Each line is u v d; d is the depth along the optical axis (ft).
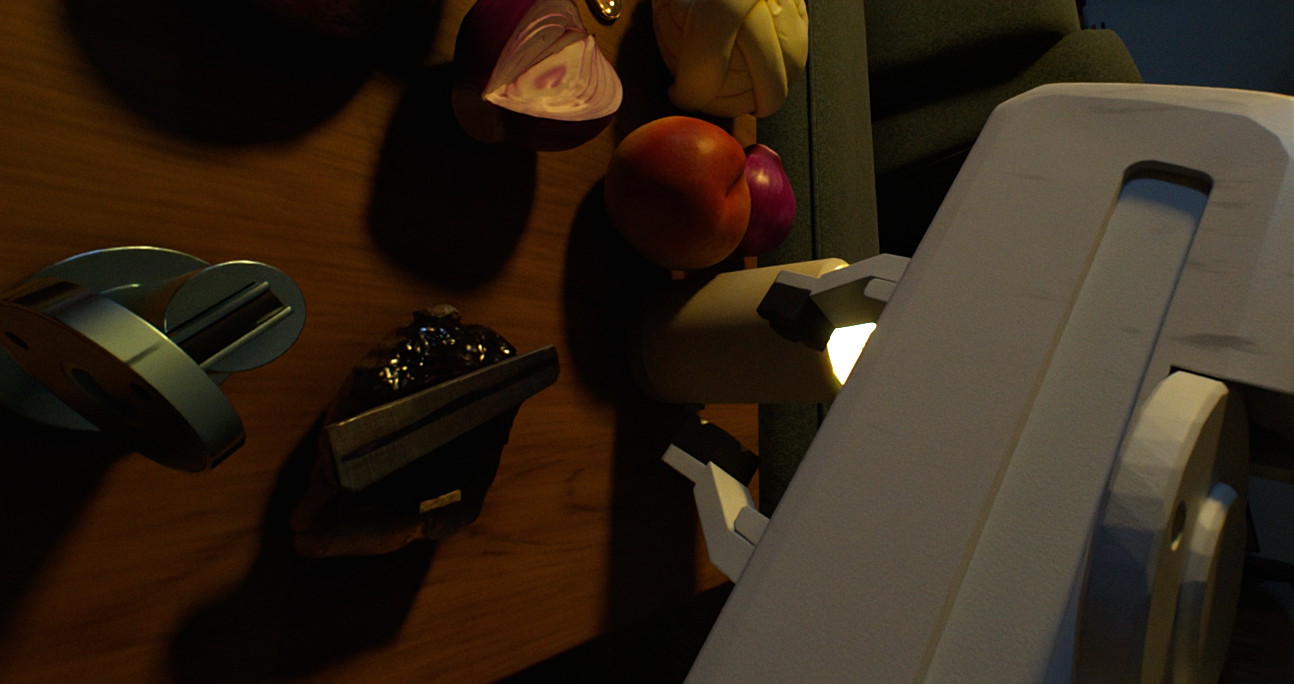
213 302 0.464
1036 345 0.394
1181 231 0.401
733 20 1.151
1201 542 0.300
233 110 0.676
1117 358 0.372
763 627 0.372
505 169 0.954
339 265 0.738
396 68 0.833
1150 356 0.363
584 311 1.045
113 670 0.558
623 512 1.053
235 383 0.643
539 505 0.917
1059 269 0.419
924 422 0.400
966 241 0.474
